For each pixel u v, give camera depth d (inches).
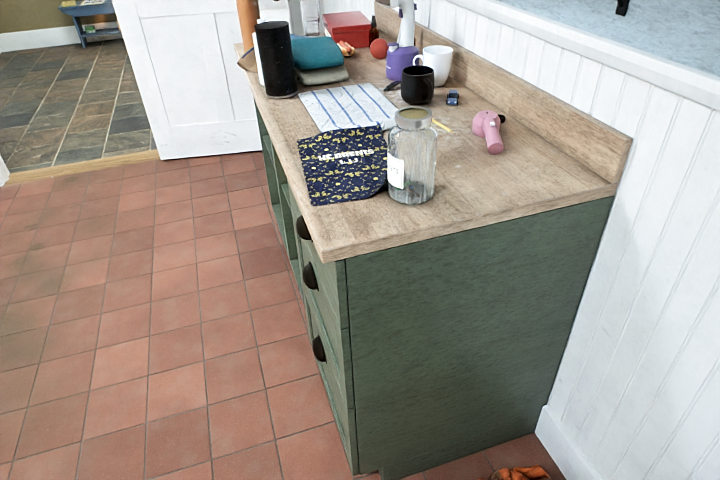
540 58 45.69
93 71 189.59
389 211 37.42
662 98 34.17
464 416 52.82
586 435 51.15
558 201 38.43
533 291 44.03
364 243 34.64
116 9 103.28
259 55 56.12
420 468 56.41
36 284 87.32
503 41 50.73
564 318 48.10
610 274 42.74
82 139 137.95
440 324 42.52
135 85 174.02
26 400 67.32
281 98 57.92
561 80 43.59
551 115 44.57
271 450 59.93
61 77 184.90
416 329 41.88
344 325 38.91
